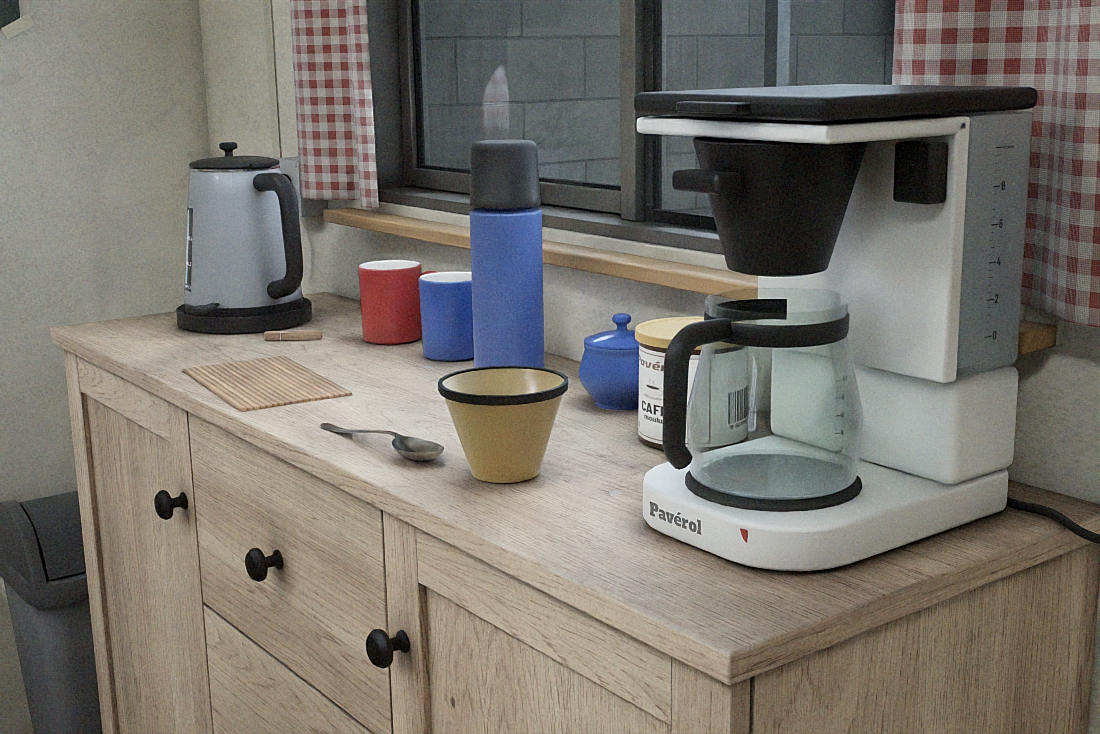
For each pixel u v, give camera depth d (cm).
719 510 96.6
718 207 95.9
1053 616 105.4
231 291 177.7
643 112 99.2
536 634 101.0
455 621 112.0
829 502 97.0
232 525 145.8
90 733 210.5
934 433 100.9
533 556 98.3
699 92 97.1
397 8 191.7
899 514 97.1
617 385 135.2
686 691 87.8
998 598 100.3
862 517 94.9
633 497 110.8
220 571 150.6
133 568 177.7
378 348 168.1
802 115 86.8
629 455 122.3
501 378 120.4
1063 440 110.0
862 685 92.1
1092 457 108.1
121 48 225.3
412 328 170.3
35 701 217.0
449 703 115.0
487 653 108.7
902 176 95.0
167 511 153.6
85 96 223.1
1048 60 104.3
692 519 98.2
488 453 113.2
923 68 108.6
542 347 145.1
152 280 235.4
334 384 148.9
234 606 148.9
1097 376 106.7
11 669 232.4
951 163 94.2
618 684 93.7
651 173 152.0
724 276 132.9
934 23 107.3
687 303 143.8
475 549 103.8
